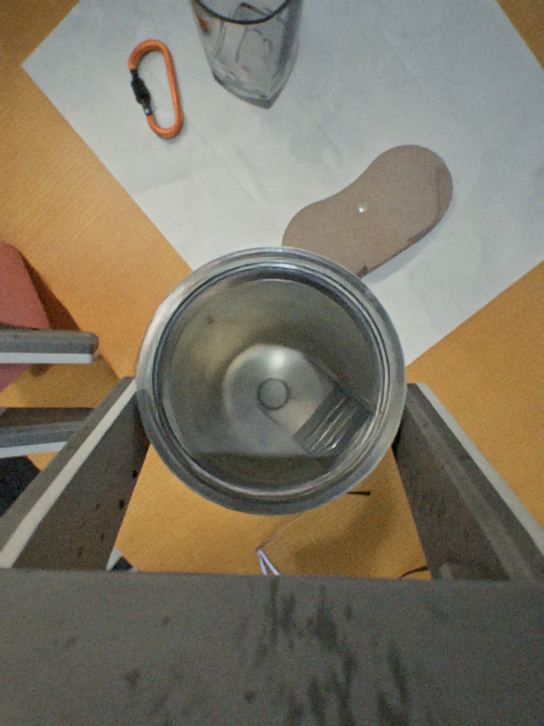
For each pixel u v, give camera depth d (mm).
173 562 343
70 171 293
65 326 313
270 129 282
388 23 267
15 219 301
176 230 296
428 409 84
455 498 65
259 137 283
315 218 280
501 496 60
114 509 79
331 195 287
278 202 290
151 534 339
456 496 64
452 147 278
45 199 298
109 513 77
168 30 274
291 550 335
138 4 273
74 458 67
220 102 280
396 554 331
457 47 268
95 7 274
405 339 301
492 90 271
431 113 275
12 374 258
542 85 269
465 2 263
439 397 308
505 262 289
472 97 272
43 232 302
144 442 97
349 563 335
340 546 332
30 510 55
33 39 280
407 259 292
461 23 265
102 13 275
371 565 334
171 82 273
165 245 299
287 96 278
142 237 299
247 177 288
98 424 77
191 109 282
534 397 304
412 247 290
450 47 268
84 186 295
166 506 334
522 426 308
